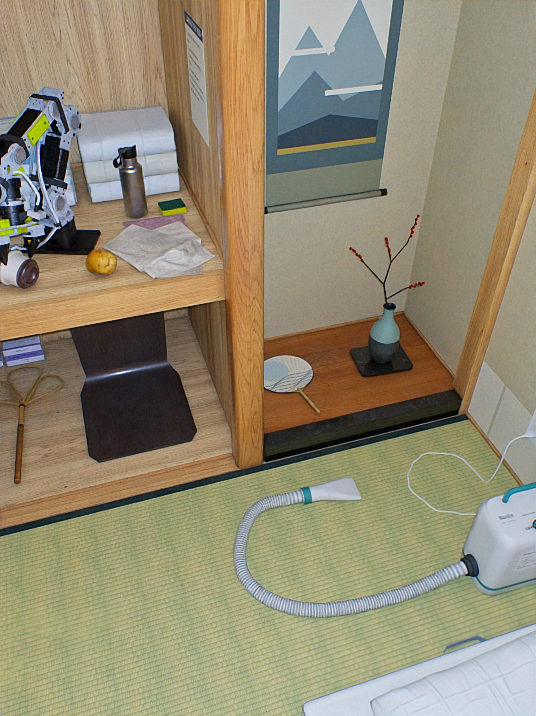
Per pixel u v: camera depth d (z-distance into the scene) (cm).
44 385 256.9
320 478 222.9
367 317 275.8
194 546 202.6
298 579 194.1
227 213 159.0
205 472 224.5
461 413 245.6
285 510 212.9
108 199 210.0
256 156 150.0
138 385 255.2
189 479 221.8
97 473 223.5
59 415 244.5
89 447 230.9
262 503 210.2
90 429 237.5
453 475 224.0
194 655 176.9
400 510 213.0
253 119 143.9
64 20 201.3
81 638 180.4
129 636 180.8
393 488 219.7
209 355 253.0
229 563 198.1
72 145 226.9
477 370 231.0
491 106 195.4
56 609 186.8
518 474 221.7
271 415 233.9
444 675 155.0
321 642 179.7
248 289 174.7
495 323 216.9
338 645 179.0
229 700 168.1
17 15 196.6
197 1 154.2
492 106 195.0
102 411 244.4
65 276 178.8
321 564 197.9
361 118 213.4
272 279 246.5
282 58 192.6
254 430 213.9
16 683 171.2
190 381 258.8
